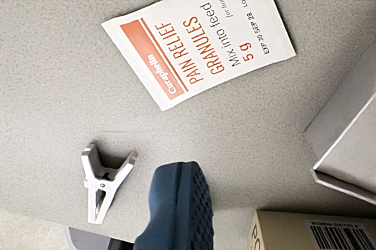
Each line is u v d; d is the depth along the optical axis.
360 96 0.225
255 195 0.303
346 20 0.233
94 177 0.252
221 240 0.327
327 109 0.256
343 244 0.288
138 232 0.311
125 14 0.216
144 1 0.214
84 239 1.118
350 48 0.243
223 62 0.233
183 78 0.236
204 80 0.238
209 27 0.220
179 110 0.254
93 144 0.258
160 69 0.231
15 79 0.230
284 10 0.225
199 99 0.251
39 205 0.284
